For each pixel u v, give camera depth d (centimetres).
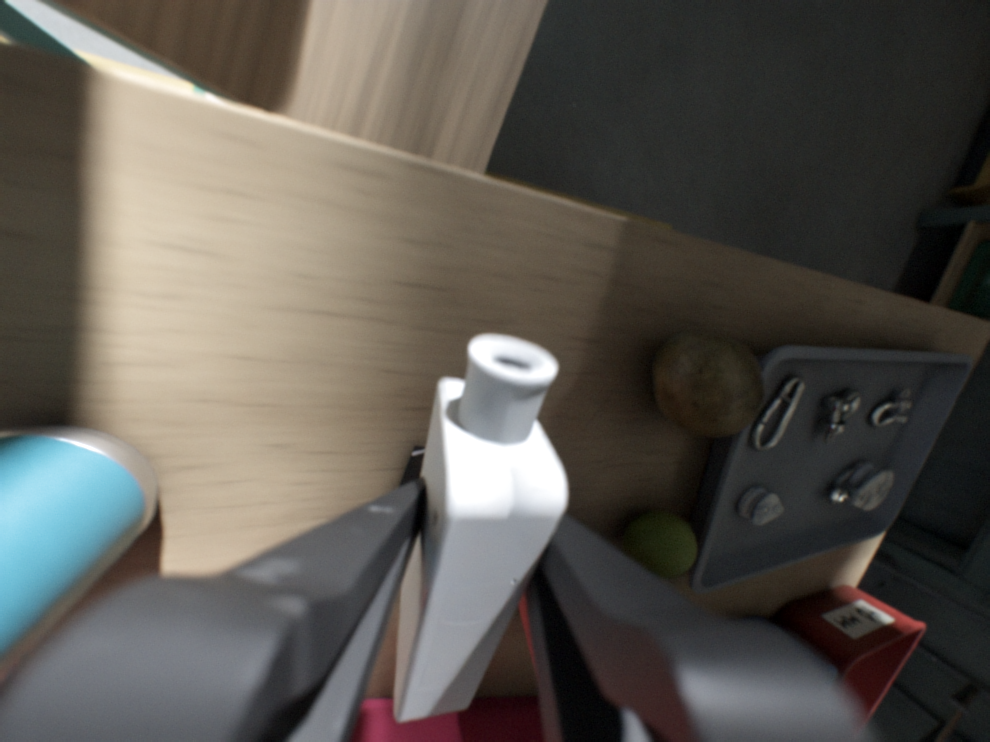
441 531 6.6
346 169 16.8
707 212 128.8
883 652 55.4
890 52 136.4
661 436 30.9
